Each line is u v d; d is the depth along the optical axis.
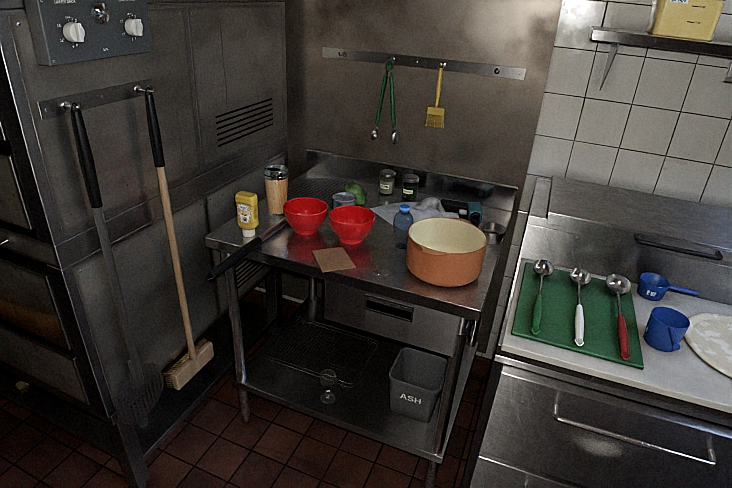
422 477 1.799
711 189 1.560
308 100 2.003
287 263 1.442
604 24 1.480
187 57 1.374
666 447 1.062
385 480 1.781
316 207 1.635
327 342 2.046
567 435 1.156
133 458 1.586
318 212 1.631
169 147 1.393
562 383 1.125
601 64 1.534
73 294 1.189
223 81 1.552
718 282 1.308
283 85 1.905
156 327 1.515
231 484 1.734
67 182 1.101
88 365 1.297
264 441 1.910
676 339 1.037
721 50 1.162
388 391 1.857
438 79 1.723
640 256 1.366
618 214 1.424
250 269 1.982
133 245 1.346
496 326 2.131
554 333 1.155
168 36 1.287
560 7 1.505
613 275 1.342
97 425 1.734
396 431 1.687
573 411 1.119
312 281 2.315
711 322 1.229
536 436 1.195
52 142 1.042
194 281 1.650
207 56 1.452
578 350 1.105
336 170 2.056
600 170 1.678
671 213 1.455
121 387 1.420
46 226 1.084
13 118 0.964
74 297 1.194
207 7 1.399
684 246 1.298
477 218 1.722
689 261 1.316
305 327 2.182
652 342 1.131
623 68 1.513
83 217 1.166
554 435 1.172
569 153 1.695
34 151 1.008
